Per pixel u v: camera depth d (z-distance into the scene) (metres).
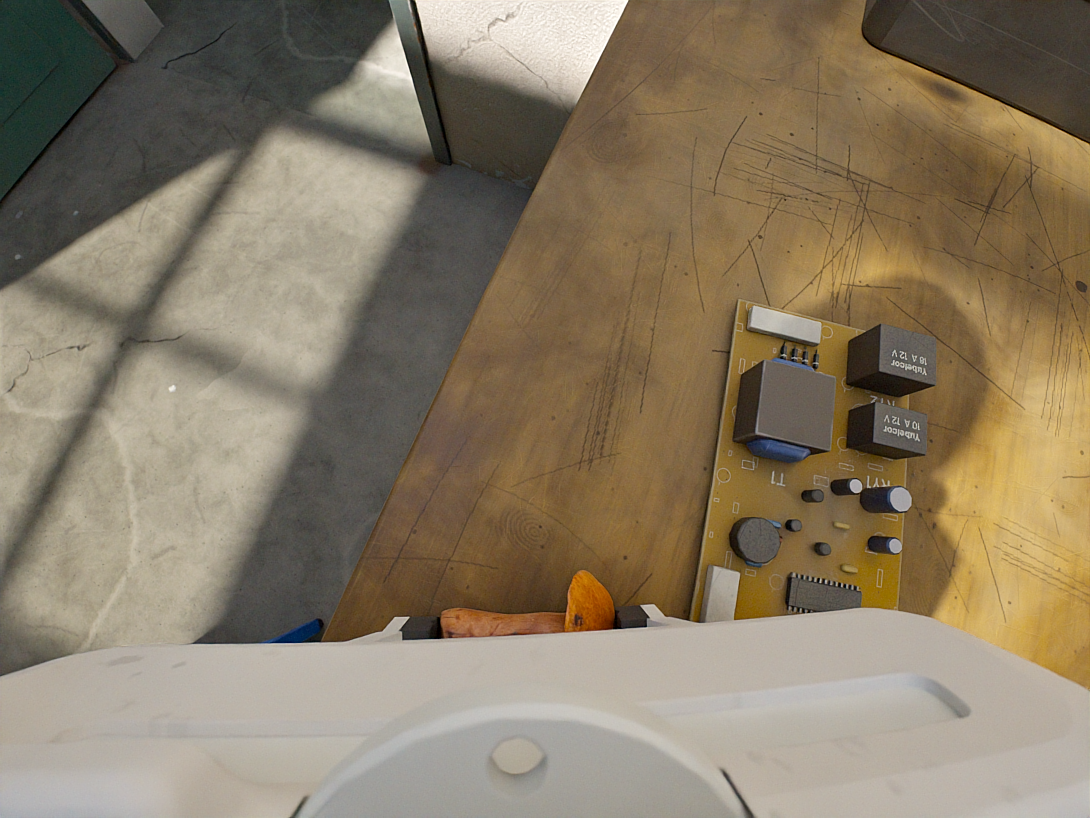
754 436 0.158
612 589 0.164
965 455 0.184
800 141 0.220
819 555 0.165
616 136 0.214
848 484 0.161
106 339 1.041
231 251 1.114
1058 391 0.194
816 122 0.224
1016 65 0.216
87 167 1.157
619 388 0.183
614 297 0.193
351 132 1.220
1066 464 0.185
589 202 0.204
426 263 1.132
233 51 1.276
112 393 1.010
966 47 0.219
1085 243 0.216
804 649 0.092
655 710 0.075
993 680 0.072
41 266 1.079
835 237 0.207
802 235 0.206
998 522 0.177
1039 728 0.057
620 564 0.166
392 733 0.051
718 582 0.155
